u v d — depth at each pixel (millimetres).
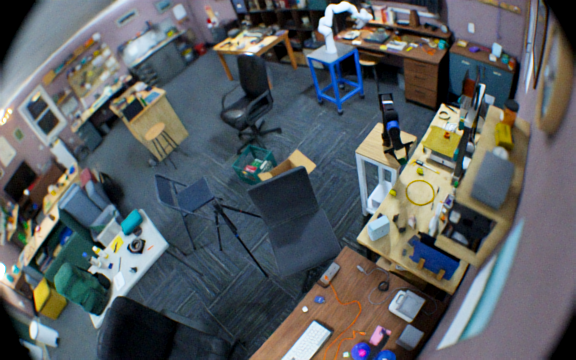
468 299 749
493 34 2243
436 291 1742
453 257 1155
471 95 1168
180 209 2362
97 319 1680
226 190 3207
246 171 2918
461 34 2583
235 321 2211
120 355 1273
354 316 1339
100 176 3595
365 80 3840
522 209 564
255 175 2899
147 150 4321
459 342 528
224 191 3206
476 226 887
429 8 2453
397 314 1255
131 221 2152
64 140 4886
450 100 3069
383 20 3049
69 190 2903
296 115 3717
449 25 2615
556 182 333
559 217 270
